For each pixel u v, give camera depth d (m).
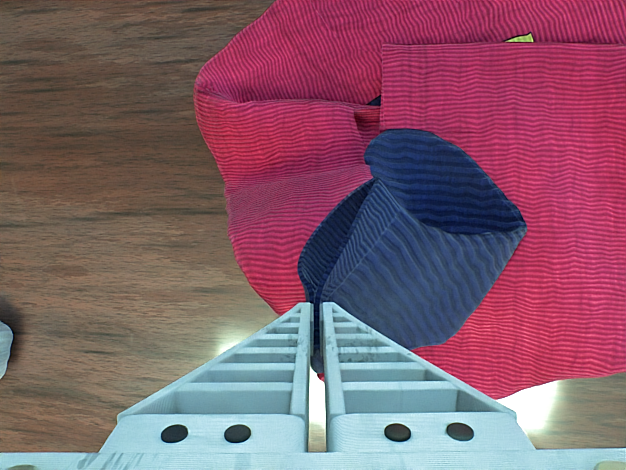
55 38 0.311
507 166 0.247
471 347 0.268
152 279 0.316
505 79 0.249
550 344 0.243
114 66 0.305
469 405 0.093
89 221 0.320
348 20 0.273
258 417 0.083
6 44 0.319
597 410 0.271
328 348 0.119
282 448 0.075
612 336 0.232
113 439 0.078
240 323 0.307
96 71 0.308
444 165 0.254
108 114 0.310
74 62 0.310
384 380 0.107
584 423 0.273
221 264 0.305
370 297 0.200
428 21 0.264
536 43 0.245
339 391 0.094
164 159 0.305
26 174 0.326
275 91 0.284
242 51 0.285
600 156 0.242
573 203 0.241
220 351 0.312
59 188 0.322
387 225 0.183
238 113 0.265
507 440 0.077
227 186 0.283
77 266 0.326
